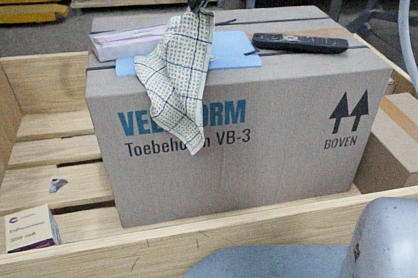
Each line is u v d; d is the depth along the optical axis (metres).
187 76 0.624
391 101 0.987
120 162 0.728
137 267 0.650
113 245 0.594
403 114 0.939
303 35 0.840
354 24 2.004
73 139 1.121
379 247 0.247
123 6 2.478
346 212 0.687
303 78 0.695
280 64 0.726
